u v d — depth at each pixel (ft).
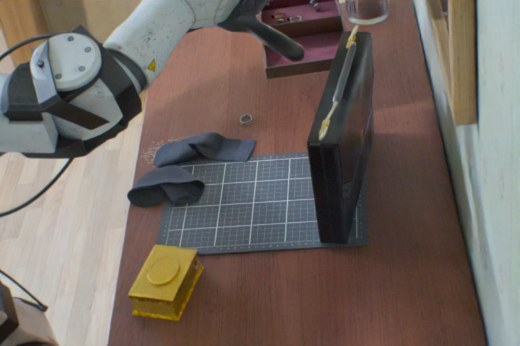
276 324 4.489
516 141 3.027
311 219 4.978
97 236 9.735
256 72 6.067
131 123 11.115
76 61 3.844
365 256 4.745
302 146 5.453
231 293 4.673
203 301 4.656
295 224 4.965
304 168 5.291
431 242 4.759
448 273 4.591
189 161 5.465
